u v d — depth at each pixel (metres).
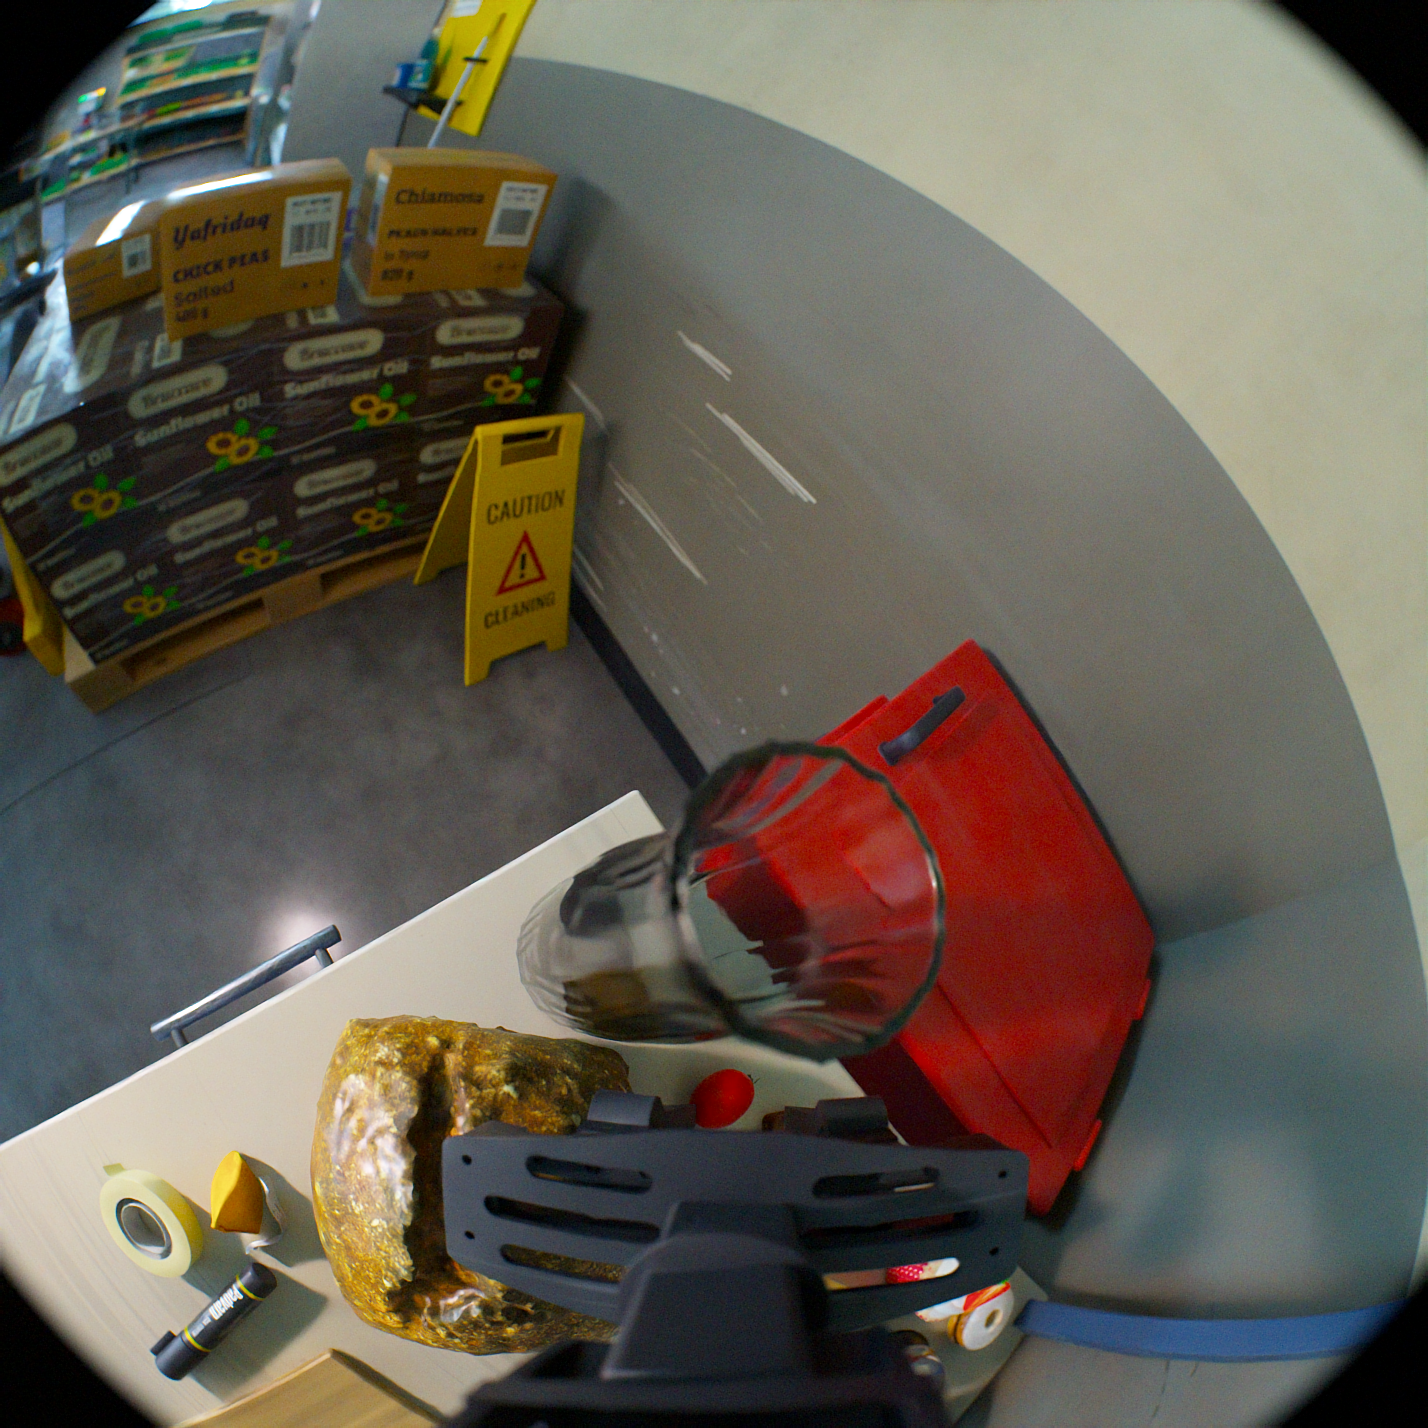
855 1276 0.217
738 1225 0.084
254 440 0.629
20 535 0.332
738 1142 0.104
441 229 0.600
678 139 0.584
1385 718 0.295
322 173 0.397
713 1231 0.070
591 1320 0.121
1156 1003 0.513
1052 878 0.488
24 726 0.560
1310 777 0.389
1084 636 0.569
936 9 0.238
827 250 0.562
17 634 0.550
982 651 0.622
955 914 0.409
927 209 0.448
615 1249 0.091
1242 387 0.315
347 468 0.835
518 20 0.537
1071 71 0.216
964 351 0.522
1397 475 0.210
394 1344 0.109
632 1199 0.097
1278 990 0.351
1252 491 0.356
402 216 0.532
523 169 0.580
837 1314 0.079
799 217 0.557
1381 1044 0.174
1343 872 0.363
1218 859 0.508
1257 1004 0.365
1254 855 0.466
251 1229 0.109
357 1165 0.120
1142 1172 0.308
